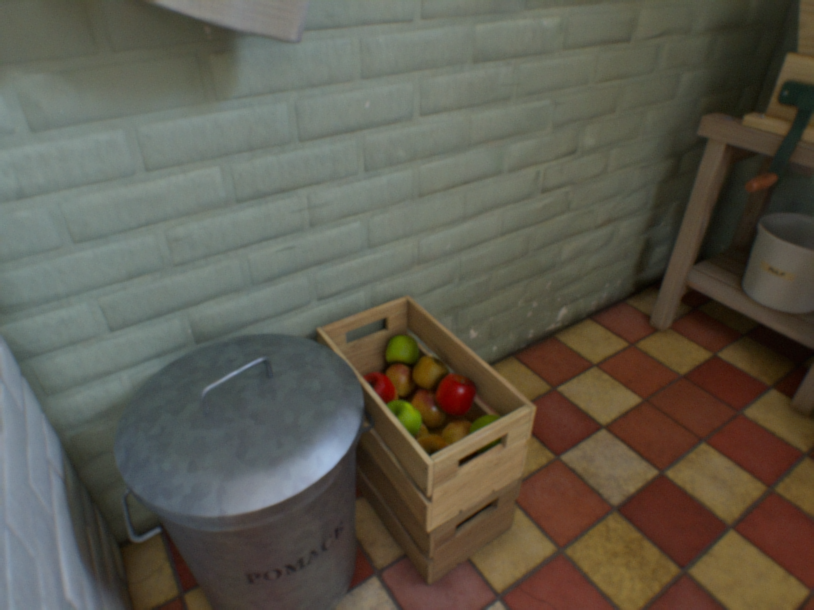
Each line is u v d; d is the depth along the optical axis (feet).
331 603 2.859
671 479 3.645
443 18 2.781
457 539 2.954
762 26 4.508
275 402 2.330
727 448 3.846
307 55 2.474
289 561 2.371
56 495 2.185
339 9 2.451
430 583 3.036
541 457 3.803
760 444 3.871
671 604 2.945
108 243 2.386
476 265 3.886
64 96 2.024
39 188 2.124
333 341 3.325
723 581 3.045
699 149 4.887
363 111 2.776
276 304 3.060
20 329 2.340
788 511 3.411
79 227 2.279
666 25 3.788
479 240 3.773
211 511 1.975
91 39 1.986
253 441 2.163
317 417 2.281
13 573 1.430
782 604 2.928
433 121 3.066
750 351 4.742
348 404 2.387
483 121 3.268
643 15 3.607
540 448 3.870
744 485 3.584
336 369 2.557
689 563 3.150
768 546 3.216
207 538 2.157
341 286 3.269
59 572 1.849
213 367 2.531
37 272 2.269
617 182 4.387
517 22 3.049
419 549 2.978
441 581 3.071
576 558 3.180
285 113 2.549
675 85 4.197
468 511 2.859
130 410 2.372
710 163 4.092
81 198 2.231
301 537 2.314
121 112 2.160
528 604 2.960
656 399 4.263
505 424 2.612
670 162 4.705
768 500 3.483
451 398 2.991
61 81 1.996
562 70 3.430
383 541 3.283
